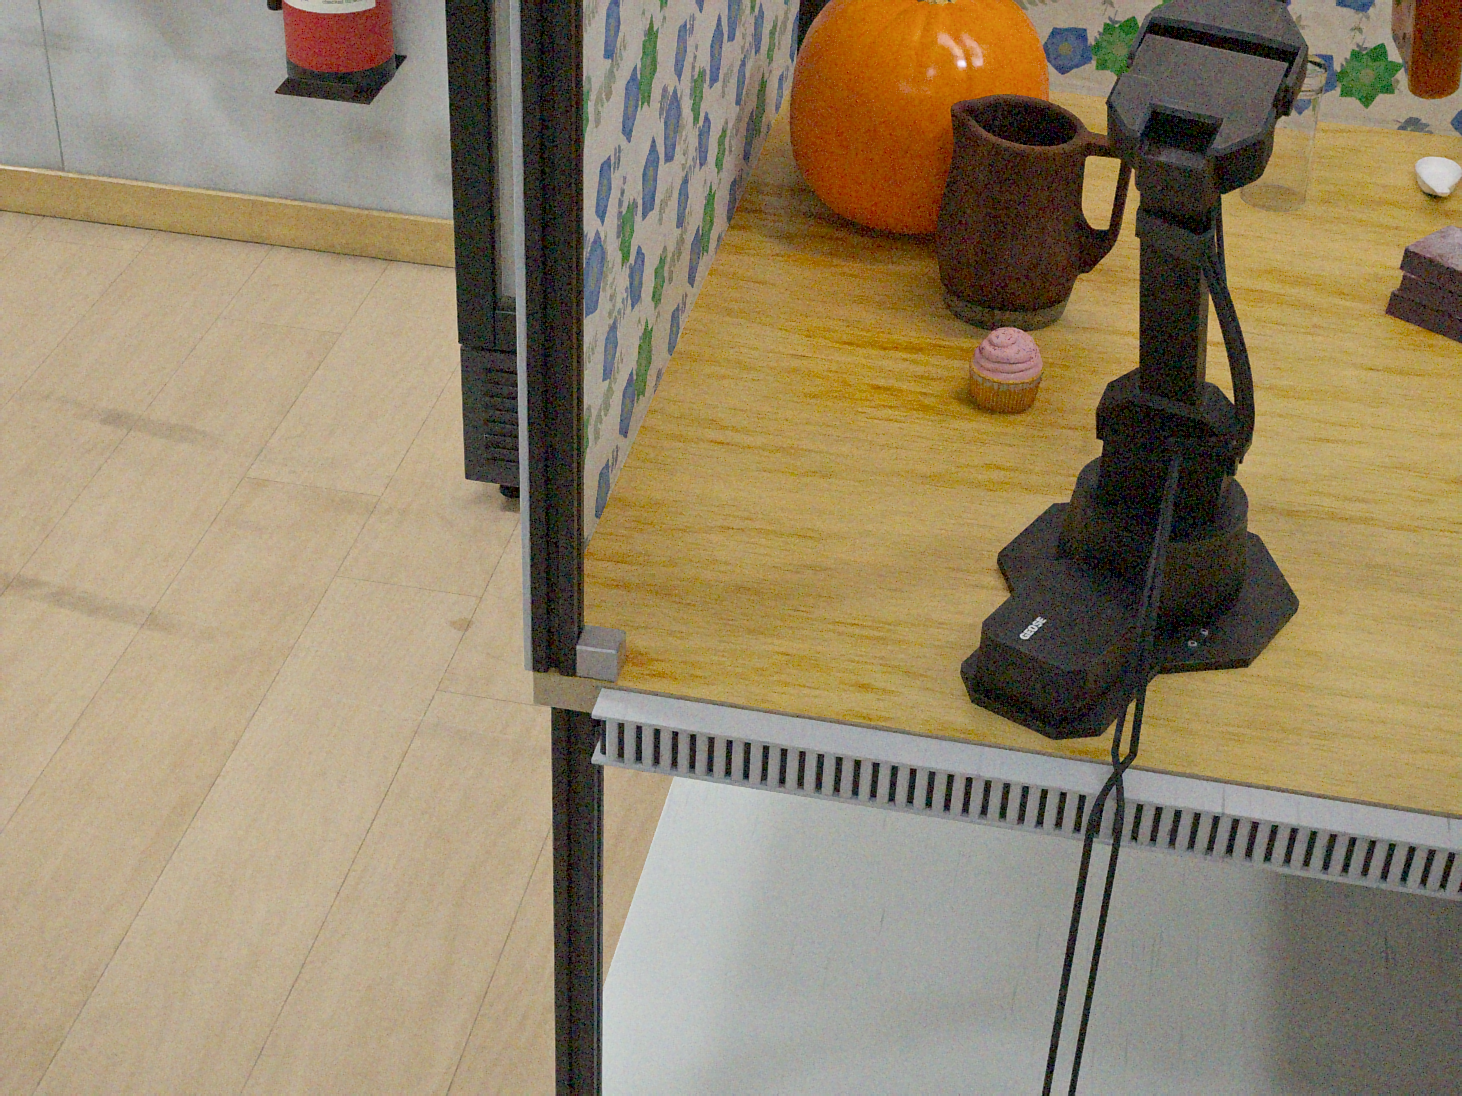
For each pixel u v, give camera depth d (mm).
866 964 2014
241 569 2849
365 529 2930
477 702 2651
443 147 3409
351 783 2528
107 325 3331
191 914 2353
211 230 3556
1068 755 1519
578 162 1362
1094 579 1589
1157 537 1497
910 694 1563
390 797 2511
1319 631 1640
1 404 3144
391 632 2755
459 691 2667
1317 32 2317
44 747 2559
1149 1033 1960
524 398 1442
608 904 2387
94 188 3554
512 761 2568
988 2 2026
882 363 1929
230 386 3204
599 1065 1828
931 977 2004
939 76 1979
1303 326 2009
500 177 2749
